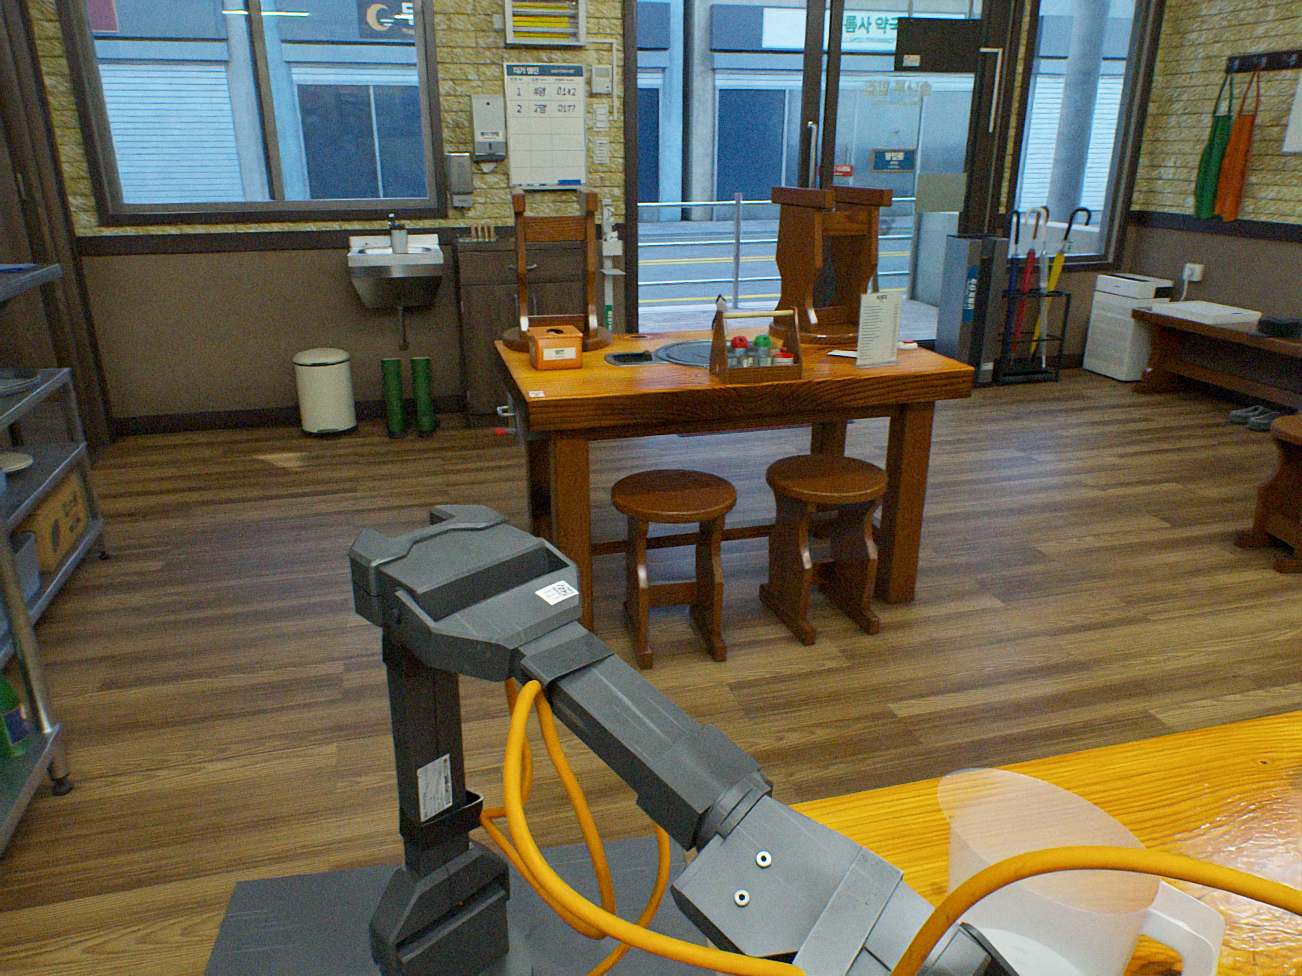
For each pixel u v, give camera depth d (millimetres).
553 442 2330
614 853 924
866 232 2778
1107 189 5376
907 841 810
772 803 407
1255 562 3030
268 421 4514
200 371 4371
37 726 1906
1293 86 4398
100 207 4028
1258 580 2907
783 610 2641
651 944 350
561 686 461
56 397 4076
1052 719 2213
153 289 4205
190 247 4169
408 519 3397
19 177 3802
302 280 4352
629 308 4774
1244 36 4622
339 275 4386
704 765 428
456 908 676
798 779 2009
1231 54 4706
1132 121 5204
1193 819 835
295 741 2141
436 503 3547
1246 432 4372
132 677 2400
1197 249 5005
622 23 4334
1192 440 4259
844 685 2354
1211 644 2540
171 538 3241
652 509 2297
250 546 3175
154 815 1907
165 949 1591
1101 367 5420
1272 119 4520
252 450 4163
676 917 848
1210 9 4794
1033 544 3170
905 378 2450
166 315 4255
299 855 1799
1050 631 2609
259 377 4447
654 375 2422
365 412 4618
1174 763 910
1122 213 5336
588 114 4431
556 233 2632
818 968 358
